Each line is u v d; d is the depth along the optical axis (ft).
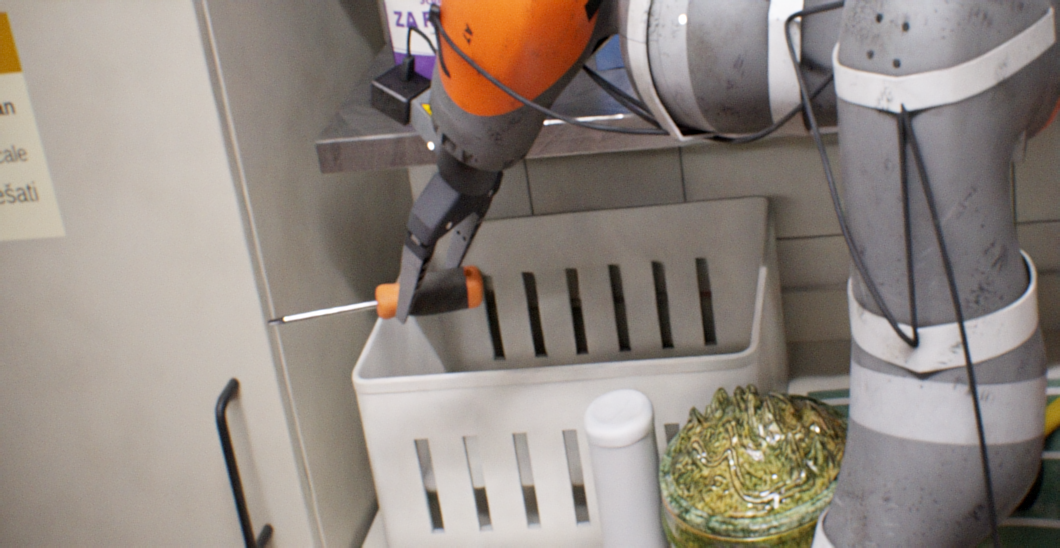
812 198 6.350
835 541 3.561
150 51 4.950
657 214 6.178
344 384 5.869
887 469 3.451
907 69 3.212
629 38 3.816
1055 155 6.095
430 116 4.573
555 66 4.183
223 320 5.271
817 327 6.483
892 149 3.261
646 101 3.877
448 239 6.359
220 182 5.077
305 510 5.505
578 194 6.539
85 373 5.460
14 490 5.715
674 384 5.248
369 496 6.057
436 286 4.834
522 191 6.583
